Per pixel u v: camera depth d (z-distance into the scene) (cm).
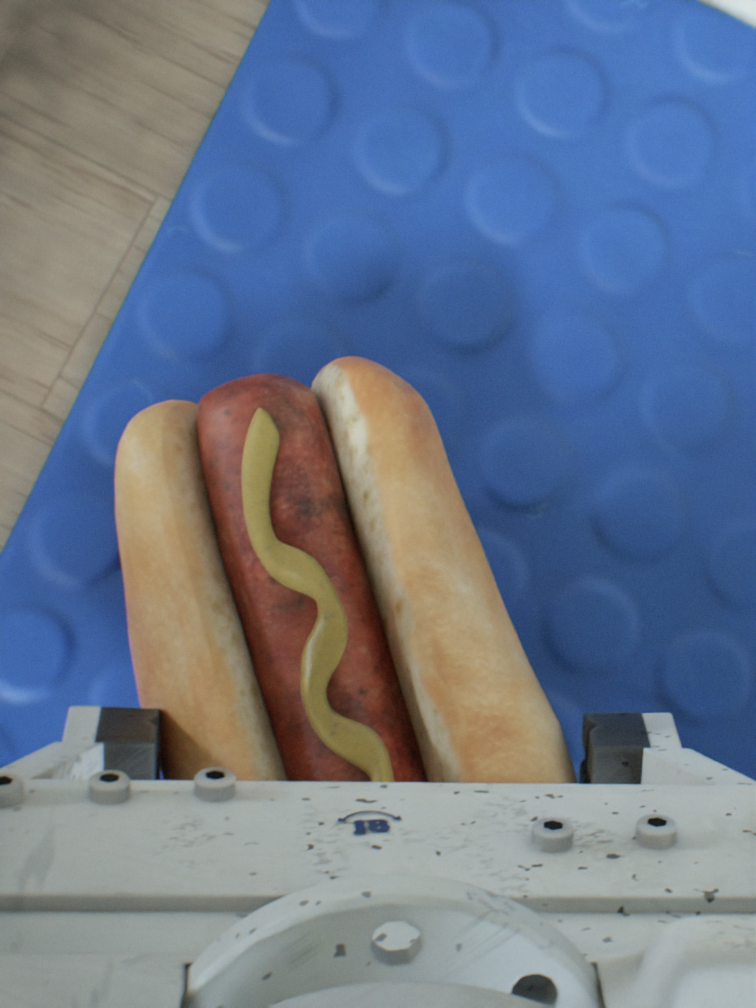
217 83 50.1
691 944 34.1
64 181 49.6
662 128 50.4
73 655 48.0
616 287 49.9
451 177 49.9
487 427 49.3
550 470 49.3
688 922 34.6
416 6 50.4
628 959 35.2
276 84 49.9
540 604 48.9
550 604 48.9
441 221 49.8
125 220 49.6
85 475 48.5
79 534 48.3
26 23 49.9
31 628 48.0
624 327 49.8
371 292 49.5
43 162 49.6
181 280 49.2
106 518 48.4
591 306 49.8
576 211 50.0
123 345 48.9
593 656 48.8
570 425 49.4
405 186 49.8
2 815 38.5
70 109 49.8
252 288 49.3
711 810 40.0
